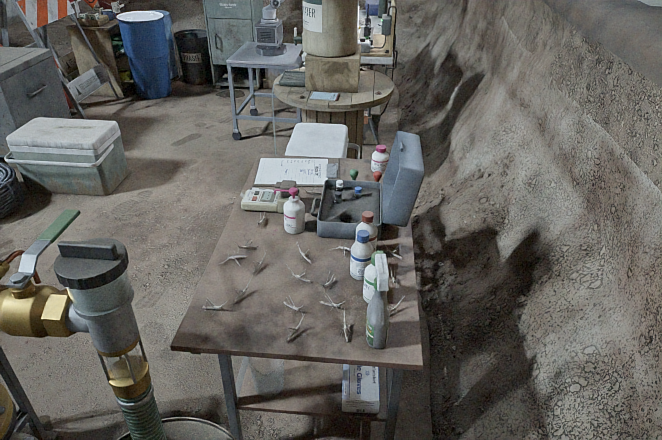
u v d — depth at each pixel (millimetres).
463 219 2424
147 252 2715
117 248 780
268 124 4186
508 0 2961
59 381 2012
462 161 2816
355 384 1603
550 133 2062
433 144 3457
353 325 1240
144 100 4620
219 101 4621
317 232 1545
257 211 1671
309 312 1277
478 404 1734
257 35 3603
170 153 3718
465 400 1786
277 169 1908
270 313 1273
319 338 1204
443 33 4593
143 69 4471
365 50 3274
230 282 1371
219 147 3809
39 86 3498
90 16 4328
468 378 1847
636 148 1418
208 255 2698
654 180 1325
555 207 1934
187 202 3146
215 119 4267
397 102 4641
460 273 2323
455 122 3287
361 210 1612
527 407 1536
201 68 4915
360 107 2698
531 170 2201
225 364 1489
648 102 1378
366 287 1280
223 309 1283
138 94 4664
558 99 2004
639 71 1423
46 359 2103
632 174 1442
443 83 3851
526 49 2443
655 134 1335
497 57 2962
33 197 3178
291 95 2771
